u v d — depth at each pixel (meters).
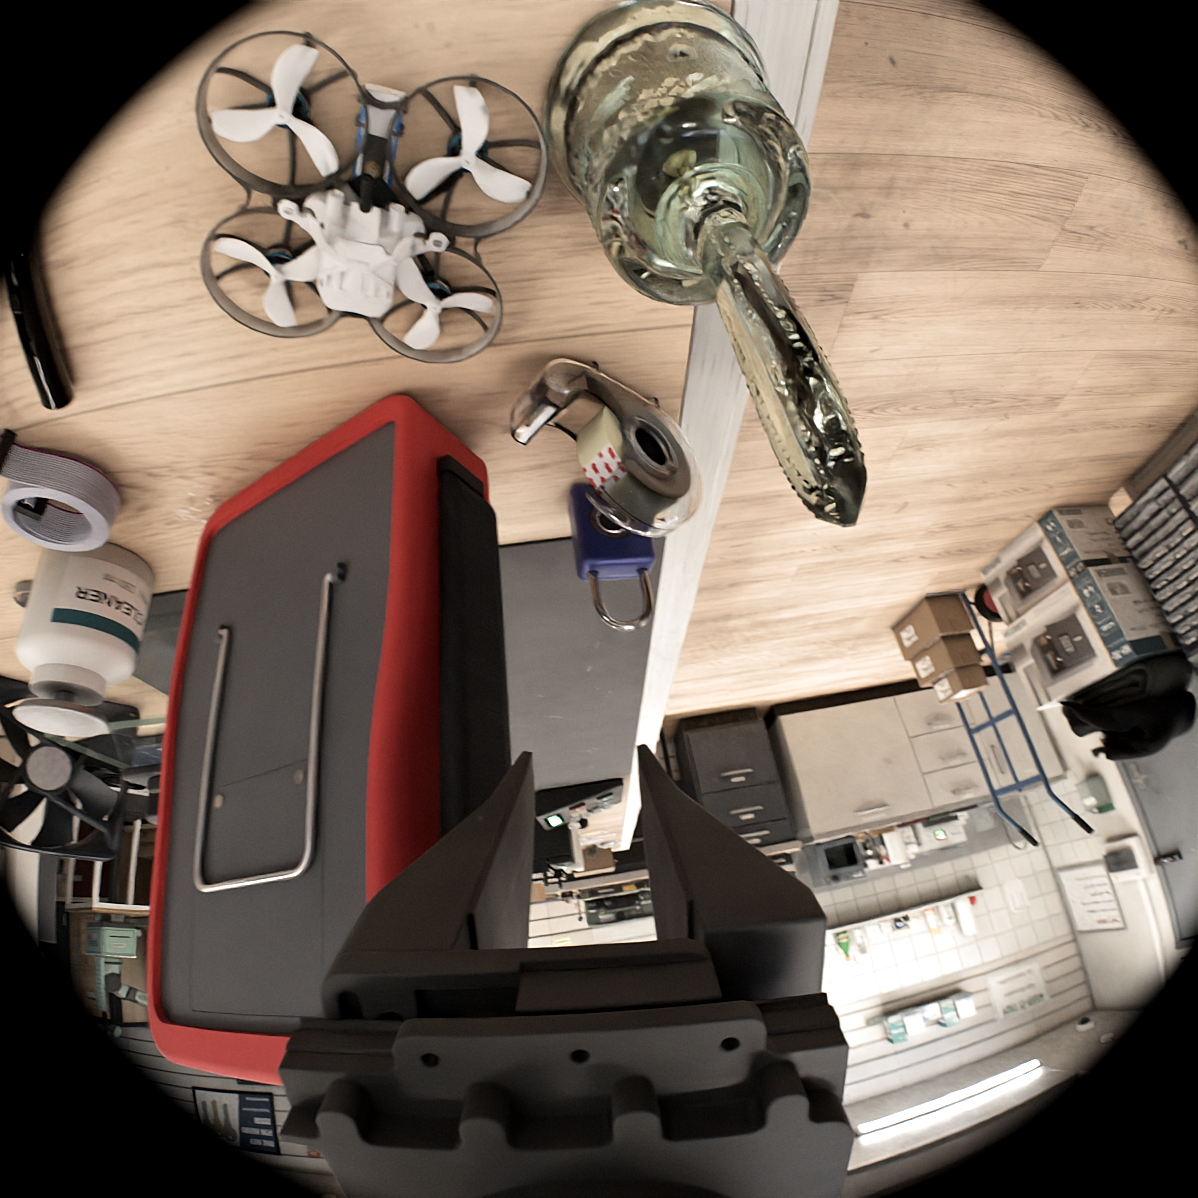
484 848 0.117
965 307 1.285
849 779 3.592
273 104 0.158
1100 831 3.335
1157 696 1.848
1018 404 1.613
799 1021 0.078
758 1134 0.069
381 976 0.082
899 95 0.869
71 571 0.295
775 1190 0.071
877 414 1.570
